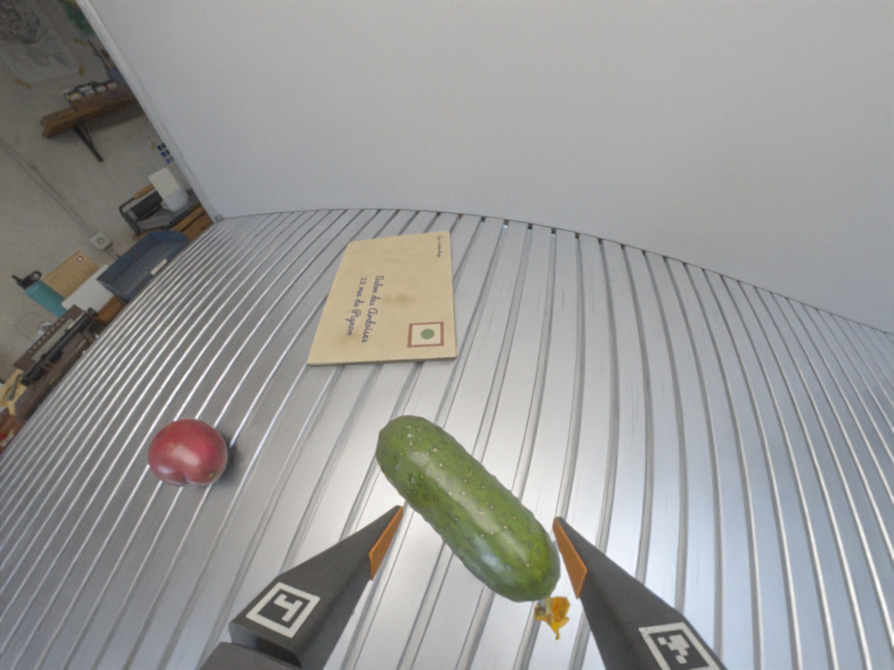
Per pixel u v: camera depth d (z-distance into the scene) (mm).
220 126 382
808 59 106
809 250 227
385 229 438
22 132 404
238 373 292
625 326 286
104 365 332
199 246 540
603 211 352
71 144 554
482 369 271
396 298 325
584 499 190
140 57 262
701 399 222
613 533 170
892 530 99
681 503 178
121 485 210
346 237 438
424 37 228
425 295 324
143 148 822
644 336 277
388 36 233
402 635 142
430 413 249
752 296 300
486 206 422
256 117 360
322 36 240
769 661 86
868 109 102
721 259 314
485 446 228
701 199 267
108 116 632
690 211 287
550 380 257
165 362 318
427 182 416
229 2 201
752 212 240
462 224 427
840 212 174
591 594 72
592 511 184
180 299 410
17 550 144
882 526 105
